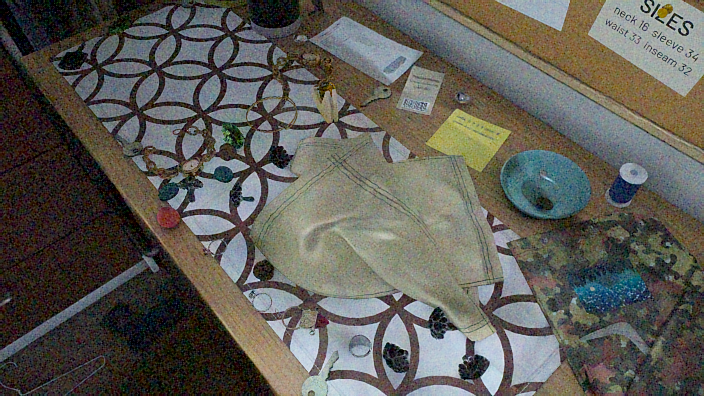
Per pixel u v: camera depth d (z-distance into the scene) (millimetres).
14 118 977
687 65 476
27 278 1224
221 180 597
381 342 482
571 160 584
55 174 1106
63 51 749
